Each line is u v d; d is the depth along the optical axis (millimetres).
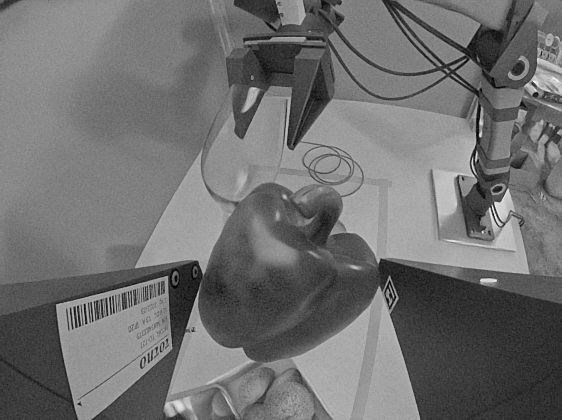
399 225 501
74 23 256
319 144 667
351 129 701
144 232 555
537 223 1109
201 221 581
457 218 475
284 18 222
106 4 296
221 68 745
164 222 596
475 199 443
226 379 335
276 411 257
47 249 307
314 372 365
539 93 725
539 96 714
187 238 558
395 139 655
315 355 382
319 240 97
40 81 240
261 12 240
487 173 363
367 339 383
